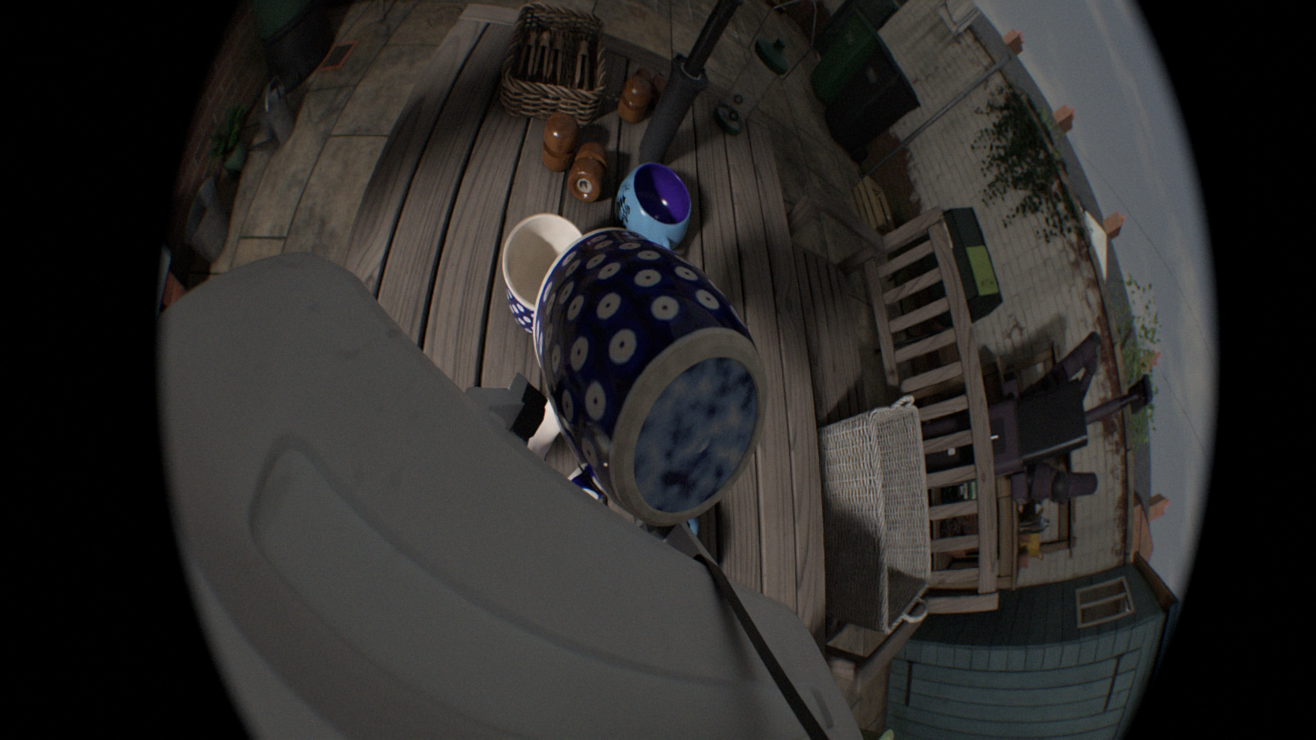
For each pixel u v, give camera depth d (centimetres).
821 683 8.3
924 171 230.7
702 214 52.2
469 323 30.9
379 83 81.3
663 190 46.1
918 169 236.6
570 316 10.4
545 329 12.1
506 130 37.8
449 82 34.2
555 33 45.4
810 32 362.4
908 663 138.5
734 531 41.2
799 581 44.7
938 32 189.0
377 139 80.2
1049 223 123.8
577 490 7.2
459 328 30.2
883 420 98.9
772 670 5.8
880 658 62.1
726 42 226.7
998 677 81.1
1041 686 52.8
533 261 33.1
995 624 107.4
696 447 10.1
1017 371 151.6
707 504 11.2
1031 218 139.8
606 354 8.8
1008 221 159.6
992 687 81.9
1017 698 63.8
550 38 42.3
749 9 288.3
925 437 127.3
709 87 64.1
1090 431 92.9
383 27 82.3
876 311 115.3
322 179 63.8
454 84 35.2
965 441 81.2
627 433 8.3
